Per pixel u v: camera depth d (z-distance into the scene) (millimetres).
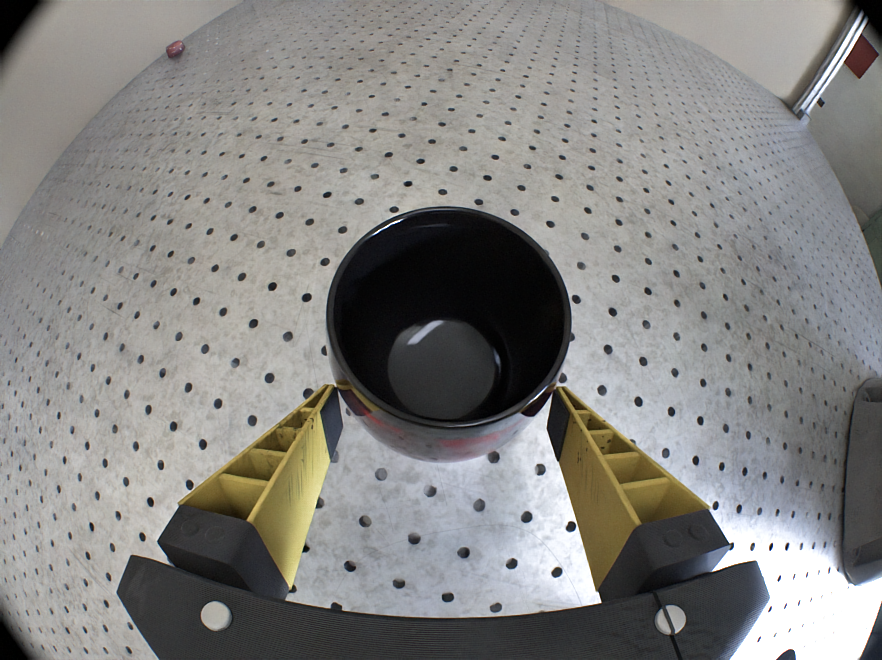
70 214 224
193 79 307
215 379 179
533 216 231
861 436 163
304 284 203
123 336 183
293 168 238
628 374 194
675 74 370
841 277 254
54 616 89
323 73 294
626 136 279
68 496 136
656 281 219
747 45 407
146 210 223
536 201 236
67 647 80
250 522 63
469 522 162
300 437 96
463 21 362
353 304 138
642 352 199
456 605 145
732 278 228
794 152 353
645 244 230
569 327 103
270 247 212
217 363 182
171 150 251
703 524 59
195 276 202
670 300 215
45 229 217
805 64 340
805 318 224
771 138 349
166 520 146
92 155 259
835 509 157
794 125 414
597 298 211
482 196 234
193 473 159
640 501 78
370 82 286
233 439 168
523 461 174
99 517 137
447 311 184
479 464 173
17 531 108
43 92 175
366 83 286
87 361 174
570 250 222
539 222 229
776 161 321
